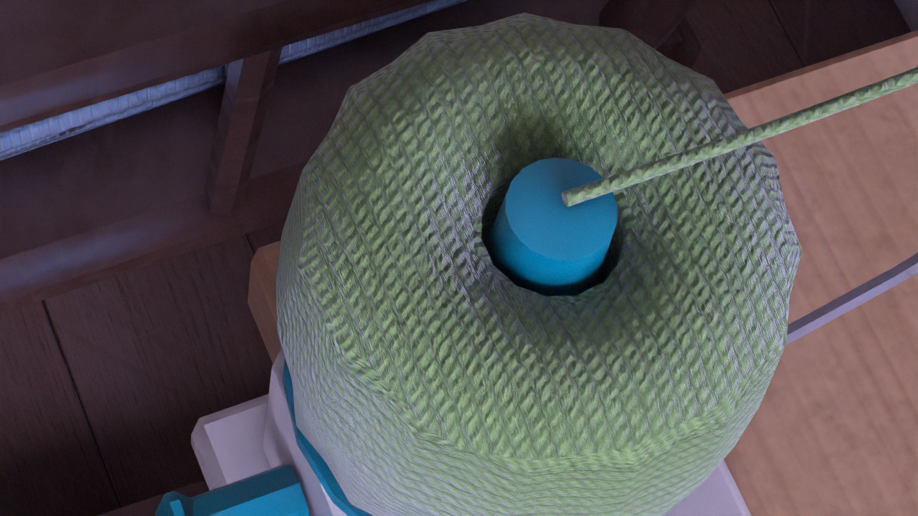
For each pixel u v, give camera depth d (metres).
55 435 1.261
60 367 1.279
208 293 1.310
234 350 1.296
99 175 0.853
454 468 0.355
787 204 0.535
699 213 0.366
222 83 0.868
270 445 0.460
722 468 0.492
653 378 0.352
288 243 0.377
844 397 0.515
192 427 1.273
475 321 0.353
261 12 0.633
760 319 0.362
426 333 0.350
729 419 0.356
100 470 1.255
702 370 0.355
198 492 1.204
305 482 0.435
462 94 0.369
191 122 0.867
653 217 0.366
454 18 0.902
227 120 0.765
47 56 0.617
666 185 0.368
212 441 0.479
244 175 0.821
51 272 0.842
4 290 0.837
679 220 0.366
